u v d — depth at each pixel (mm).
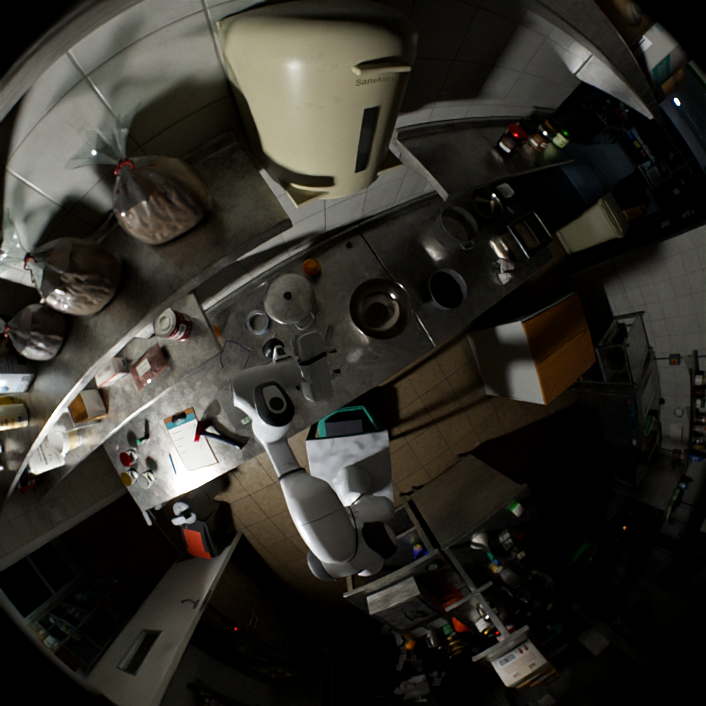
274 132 287
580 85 1364
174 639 439
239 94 248
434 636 1004
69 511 795
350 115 251
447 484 1720
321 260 1180
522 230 1315
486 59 335
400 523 1757
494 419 2125
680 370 1034
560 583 2037
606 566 2159
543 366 1375
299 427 1109
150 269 346
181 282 350
